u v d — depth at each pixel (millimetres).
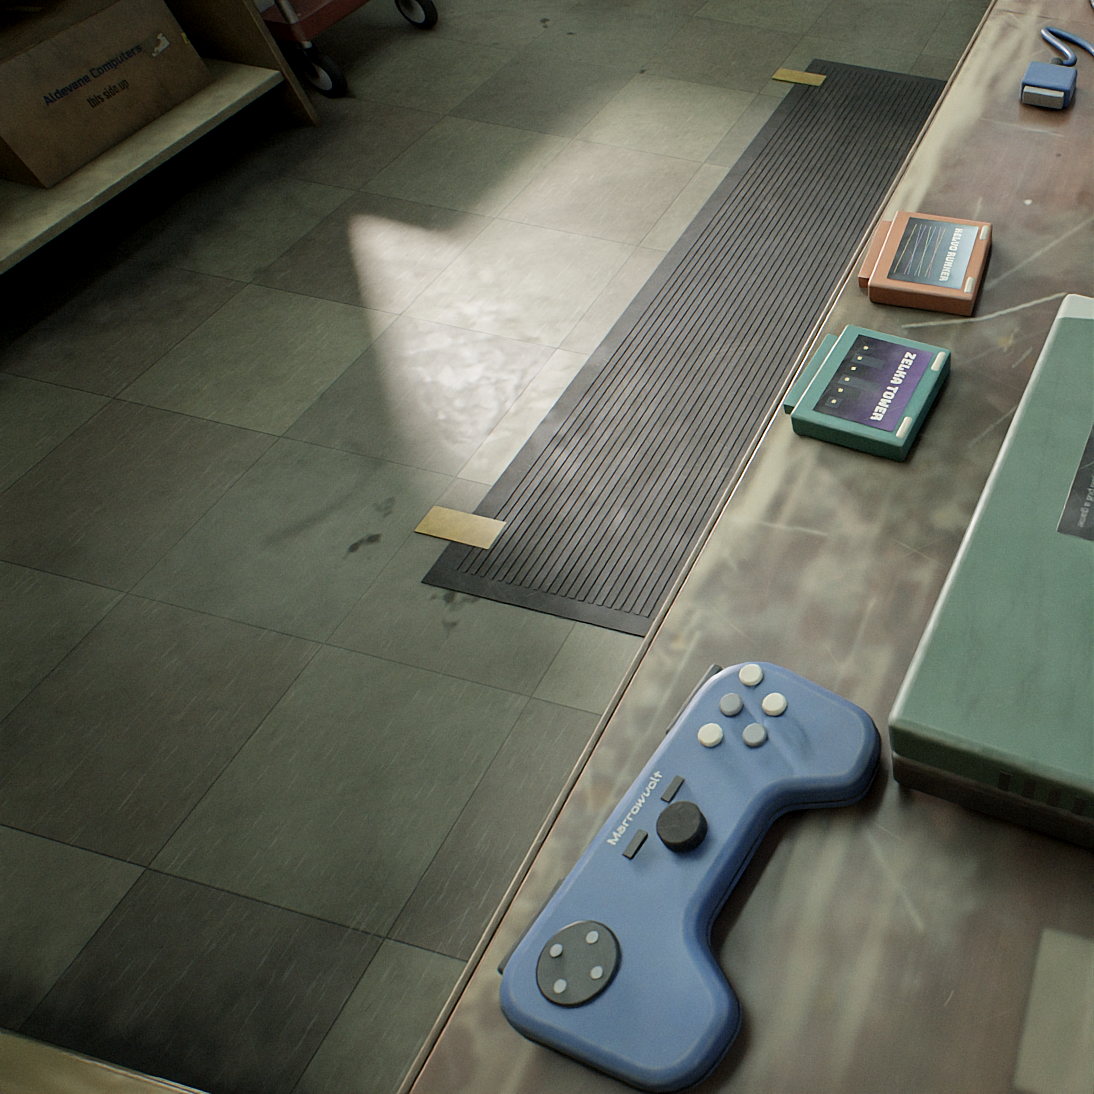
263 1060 925
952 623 332
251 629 1217
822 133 2005
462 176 1853
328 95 2007
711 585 410
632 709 372
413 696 1170
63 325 1545
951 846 345
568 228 1766
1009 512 364
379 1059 930
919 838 346
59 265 1635
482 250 1714
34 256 1647
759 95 2095
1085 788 299
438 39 2183
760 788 329
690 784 328
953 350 511
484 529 1326
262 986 965
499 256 1706
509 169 1875
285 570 1274
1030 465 380
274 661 1190
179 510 1327
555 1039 280
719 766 333
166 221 1724
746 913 327
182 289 1612
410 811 1082
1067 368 416
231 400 1460
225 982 965
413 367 1522
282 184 1810
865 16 2353
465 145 1920
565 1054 287
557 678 1194
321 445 1412
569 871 333
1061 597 341
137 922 996
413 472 1389
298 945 990
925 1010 311
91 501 1330
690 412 1486
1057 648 328
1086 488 373
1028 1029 309
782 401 481
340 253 1691
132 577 1256
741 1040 303
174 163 1835
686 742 338
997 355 510
